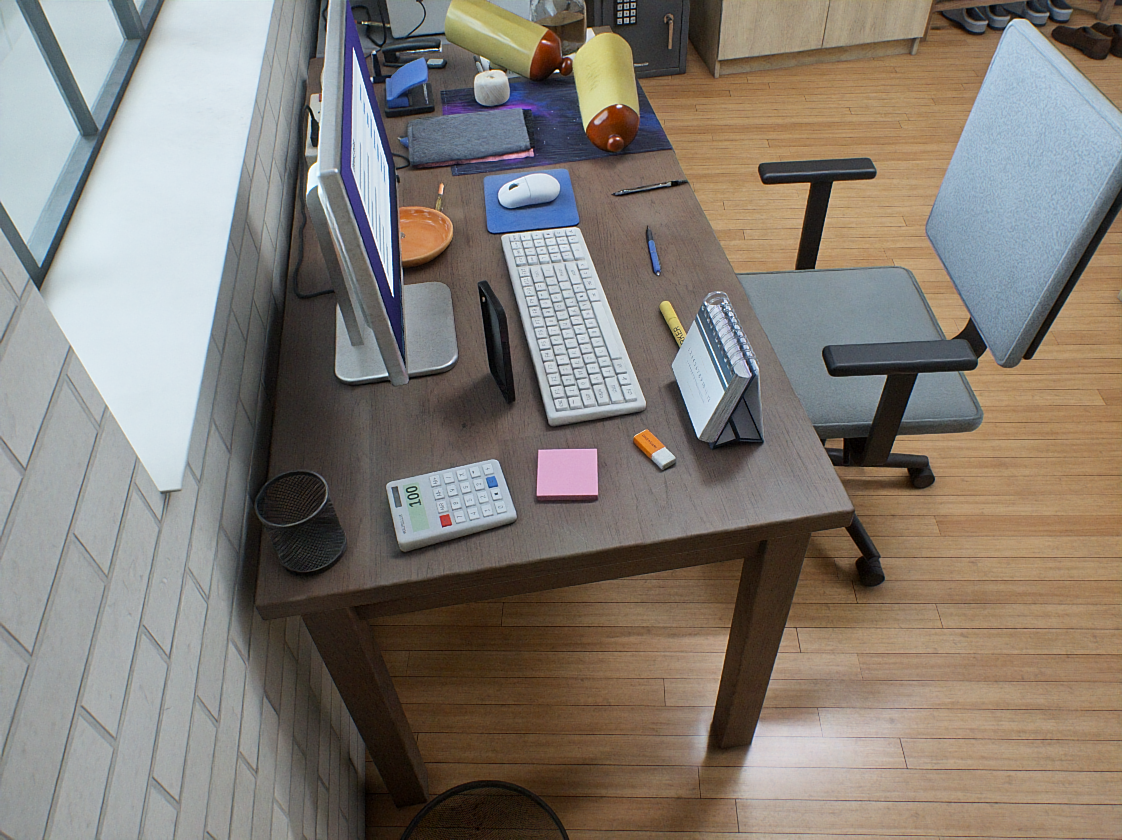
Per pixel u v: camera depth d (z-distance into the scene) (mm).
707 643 1731
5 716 531
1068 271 1301
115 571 706
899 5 3361
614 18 3312
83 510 667
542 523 1041
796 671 1681
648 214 1495
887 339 1649
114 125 1353
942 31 3688
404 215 1497
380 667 1232
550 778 1558
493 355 1214
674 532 1023
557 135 1703
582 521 1040
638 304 1324
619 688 1673
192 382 927
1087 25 3666
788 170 1706
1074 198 1255
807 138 3109
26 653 563
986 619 1741
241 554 1042
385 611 1117
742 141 3115
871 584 1797
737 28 3323
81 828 598
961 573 1818
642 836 1483
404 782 1458
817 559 1858
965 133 1564
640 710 1640
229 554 998
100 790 631
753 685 1406
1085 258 1304
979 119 1516
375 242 984
